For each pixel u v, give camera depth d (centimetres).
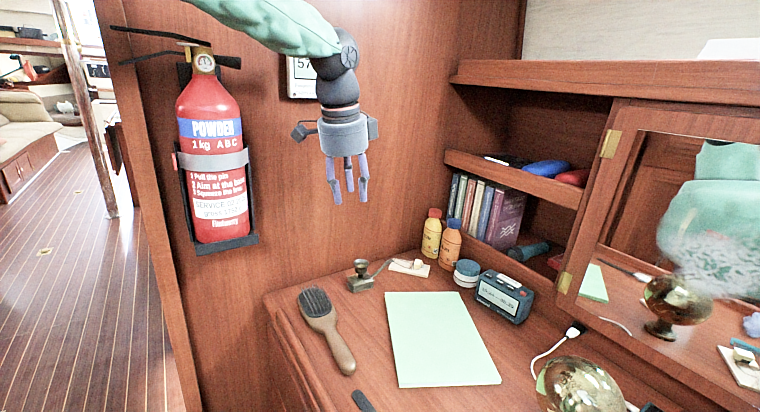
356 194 74.1
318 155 65.4
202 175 46.0
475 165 77.7
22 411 117.7
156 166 50.3
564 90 56.2
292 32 39.1
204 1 33.1
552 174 68.6
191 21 46.7
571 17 72.5
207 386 69.1
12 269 193.9
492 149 97.0
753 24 47.3
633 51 62.6
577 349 60.0
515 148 96.3
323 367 52.7
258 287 67.9
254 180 59.8
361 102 66.8
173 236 55.1
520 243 88.5
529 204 95.2
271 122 58.0
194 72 43.9
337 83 47.0
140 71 45.4
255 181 59.9
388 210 81.4
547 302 66.9
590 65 52.5
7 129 354.5
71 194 302.8
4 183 277.3
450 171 89.6
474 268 75.7
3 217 252.6
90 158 412.3
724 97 40.6
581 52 72.3
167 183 51.9
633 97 48.3
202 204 47.7
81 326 156.7
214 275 61.6
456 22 73.5
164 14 44.8
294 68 55.3
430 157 83.4
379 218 80.6
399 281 76.7
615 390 38.0
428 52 72.0
